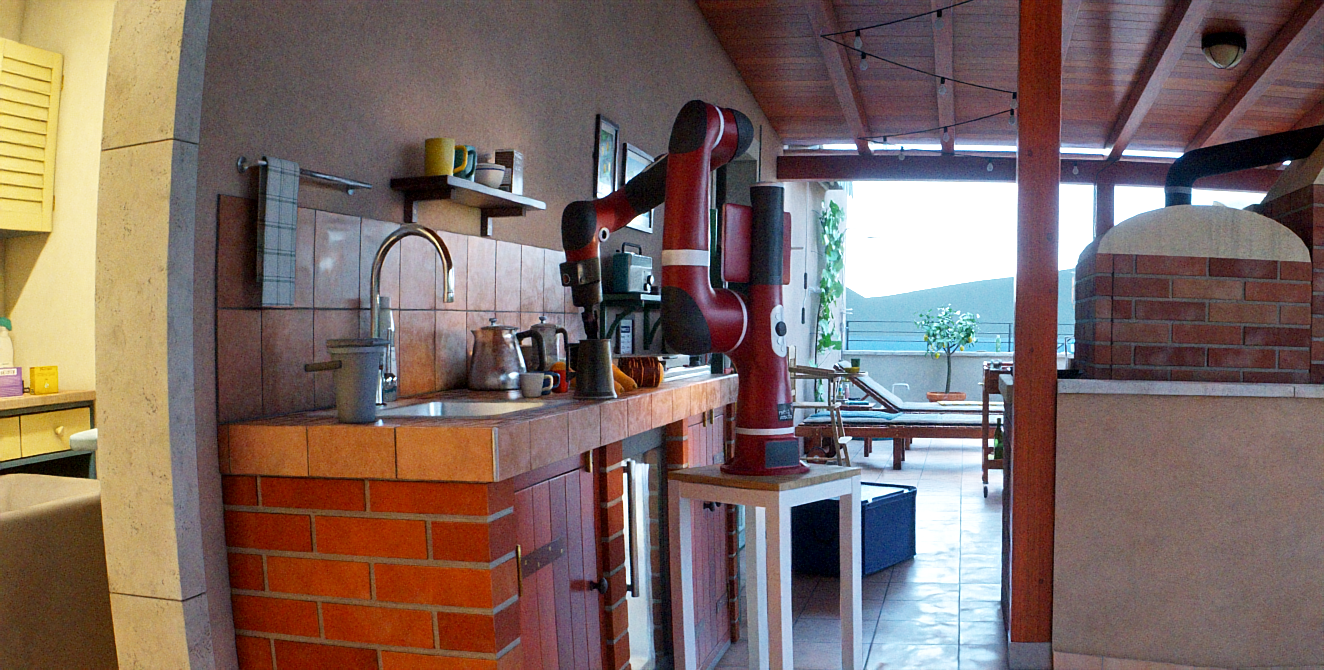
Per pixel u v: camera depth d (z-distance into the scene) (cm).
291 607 166.9
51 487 198.8
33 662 160.6
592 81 370.9
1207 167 409.2
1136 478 355.7
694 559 323.8
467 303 275.2
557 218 345.4
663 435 298.2
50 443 249.8
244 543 165.2
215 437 162.3
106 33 261.5
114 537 147.9
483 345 264.8
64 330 269.5
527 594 189.5
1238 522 359.1
